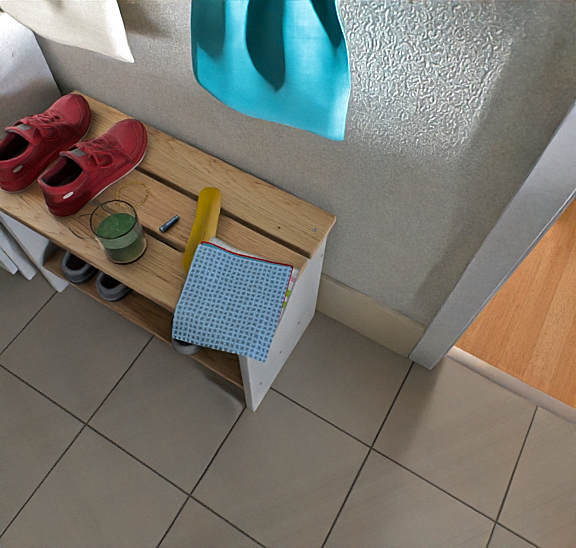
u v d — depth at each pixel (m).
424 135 0.767
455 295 1.012
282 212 1.008
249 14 0.671
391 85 0.730
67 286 1.436
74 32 0.889
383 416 1.266
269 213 1.006
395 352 1.345
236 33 0.695
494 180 0.762
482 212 0.824
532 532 1.145
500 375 1.313
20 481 1.194
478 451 1.227
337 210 1.028
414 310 1.164
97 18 0.830
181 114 1.061
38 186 1.037
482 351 1.347
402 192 0.887
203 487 1.188
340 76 0.672
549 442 1.237
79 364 1.328
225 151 1.079
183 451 1.226
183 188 1.037
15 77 1.105
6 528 1.149
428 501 1.175
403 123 0.771
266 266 0.942
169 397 1.288
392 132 0.796
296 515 1.161
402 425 1.256
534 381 1.309
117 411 1.271
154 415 1.266
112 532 1.144
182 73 0.958
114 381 1.307
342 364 1.329
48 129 1.025
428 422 1.259
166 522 1.154
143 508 1.167
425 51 0.662
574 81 0.592
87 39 0.885
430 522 1.154
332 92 0.692
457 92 0.683
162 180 1.056
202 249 0.935
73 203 0.984
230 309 0.901
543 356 1.340
